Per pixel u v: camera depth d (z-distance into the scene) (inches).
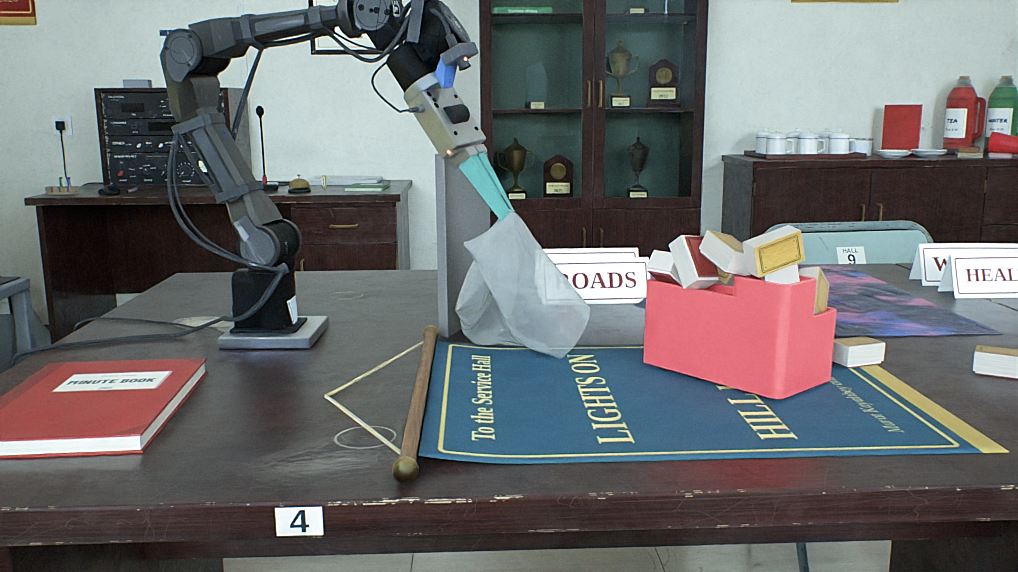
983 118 152.20
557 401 40.38
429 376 42.84
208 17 152.37
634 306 59.23
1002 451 34.37
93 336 52.40
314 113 156.33
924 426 37.05
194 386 42.67
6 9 150.34
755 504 31.22
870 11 156.96
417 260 162.33
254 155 157.33
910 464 33.29
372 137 157.59
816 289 41.79
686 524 31.26
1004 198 145.61
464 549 54.06
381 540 53.71
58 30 151.74
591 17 140.13
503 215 46.23
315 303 60.69
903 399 40.41
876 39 157.98
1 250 158.73
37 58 152.50
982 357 43.77
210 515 30.43
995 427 36.99
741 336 40.87
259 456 34.42
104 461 34.02
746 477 32.23
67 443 34.57
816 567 83.57
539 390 41.93
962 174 144.51
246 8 152.35
